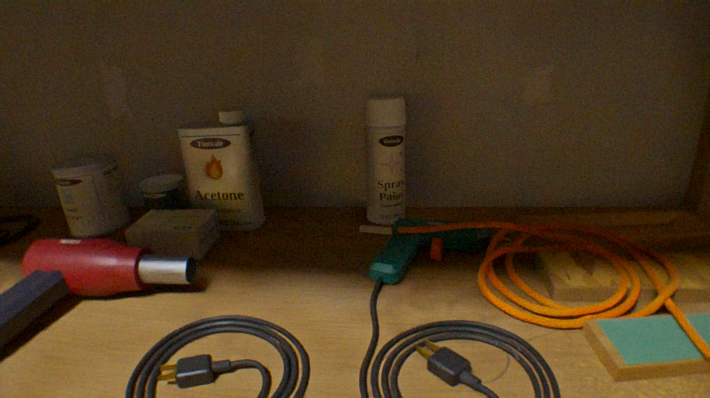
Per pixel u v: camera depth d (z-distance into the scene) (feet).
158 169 2.585
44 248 1.472
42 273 1.406
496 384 1.082
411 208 2.308
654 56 2.036
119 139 2.531
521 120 2.253
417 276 1.634
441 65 2.186
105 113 2.472
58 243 1.491
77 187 1.984
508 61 2.141
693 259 1.500
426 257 1.776
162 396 1.076
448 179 2.427
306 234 2.042
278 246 1.930
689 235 1.700
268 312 1.444
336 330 1.339
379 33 2.155
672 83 2.076
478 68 2.172
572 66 2.112
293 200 2.576
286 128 2.404
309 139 2.416
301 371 1.167
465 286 1.549
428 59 2.181
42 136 2.577
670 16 1.945
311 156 2.455
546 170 2.346
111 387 1.101
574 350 1.179
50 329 1.348
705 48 1.979
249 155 1.994
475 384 1.042
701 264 1.459
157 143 2.517
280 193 2.566
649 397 0.976
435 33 2.126
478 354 1.199
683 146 2.199
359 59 2.217
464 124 2.295
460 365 1.089
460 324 1.323
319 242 1.954
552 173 2.349
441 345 1.247
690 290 1.318
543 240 1.741
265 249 1.905
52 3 2.229
